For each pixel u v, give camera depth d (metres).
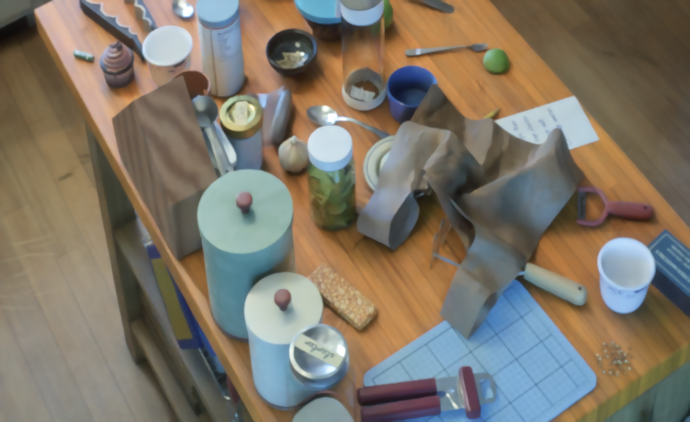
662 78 3.585
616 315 2.103
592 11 3.757
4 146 3.521
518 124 2.362
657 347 2.061
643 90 3.559
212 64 2.384
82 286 3.224
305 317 1.949
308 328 1.885
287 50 2.477
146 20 2.530
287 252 2.029
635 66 3.616
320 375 1.836
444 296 2.140
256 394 2.040
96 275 3.243
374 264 2.185
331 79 2.449
